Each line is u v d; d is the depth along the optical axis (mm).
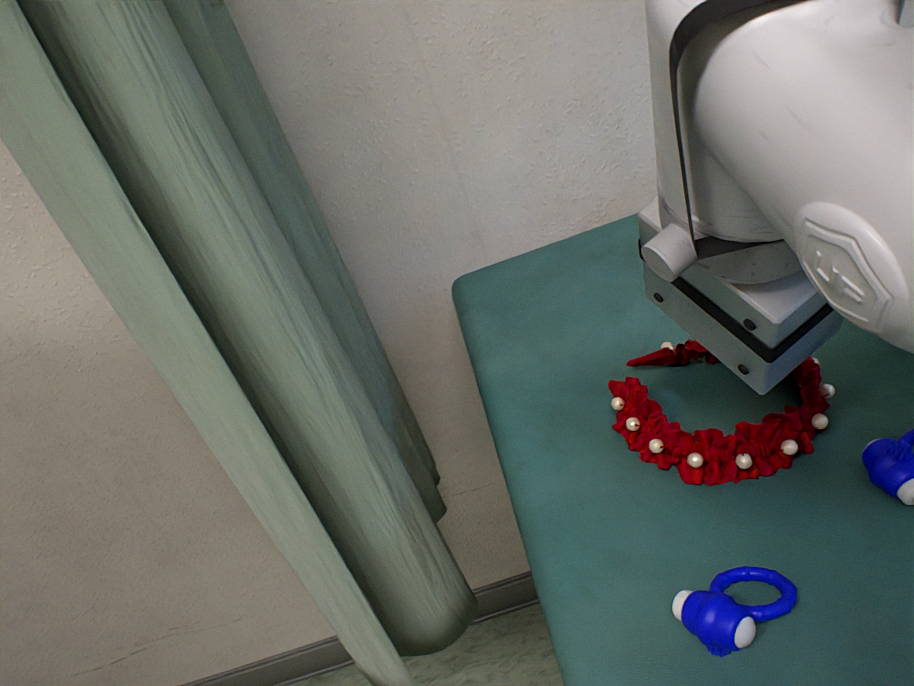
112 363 878
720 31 209
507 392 633
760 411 531
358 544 644
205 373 486
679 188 282
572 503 516
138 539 1028
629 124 810
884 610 393
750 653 398
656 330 638
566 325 684
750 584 429
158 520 1015
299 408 553
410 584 679
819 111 189
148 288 451
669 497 495
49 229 784
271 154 623
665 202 306
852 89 184
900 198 174
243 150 561
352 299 765
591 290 717
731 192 263
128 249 436
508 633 1172
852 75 186
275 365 530
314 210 710
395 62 743
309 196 705
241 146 559
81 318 843
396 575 668
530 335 689
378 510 625
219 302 502
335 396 564
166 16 433
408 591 682
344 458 587
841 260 193
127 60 412
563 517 508
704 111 228
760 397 541
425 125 780
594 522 497
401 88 757
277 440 580
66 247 797
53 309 832
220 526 1036
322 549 580
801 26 199
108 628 1113
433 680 1147
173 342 473
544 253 801
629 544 476
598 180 840
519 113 787
